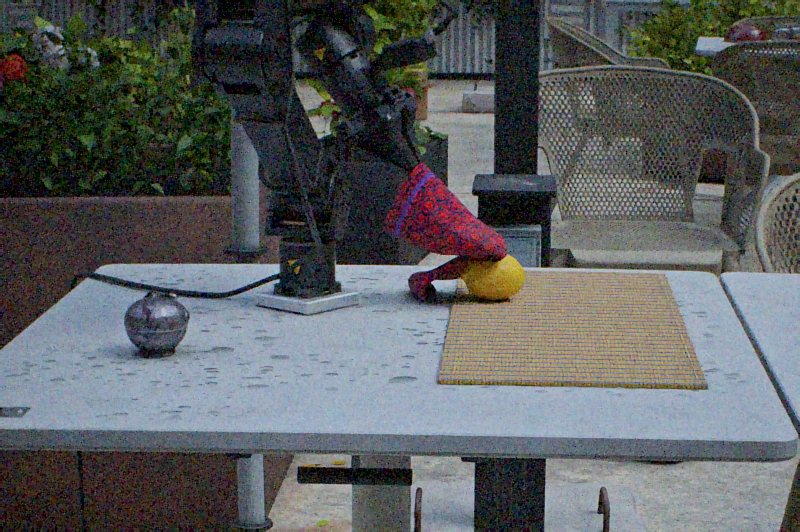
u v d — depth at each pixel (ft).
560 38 21.650
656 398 5.330
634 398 5.325
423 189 6.426
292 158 5.894
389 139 6.450
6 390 5.332
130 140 10.938
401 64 6.275
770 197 8.626
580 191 14.482
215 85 5.708
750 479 12.912
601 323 6.233
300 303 6.357
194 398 5.259
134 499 10.913
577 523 10.629
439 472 12.960
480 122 35.390
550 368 5.600
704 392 5.408
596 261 13.138
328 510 12.102
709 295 6.810
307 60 6.404
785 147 19.732
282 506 12.168
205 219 10.404
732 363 5.769
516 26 9.659
